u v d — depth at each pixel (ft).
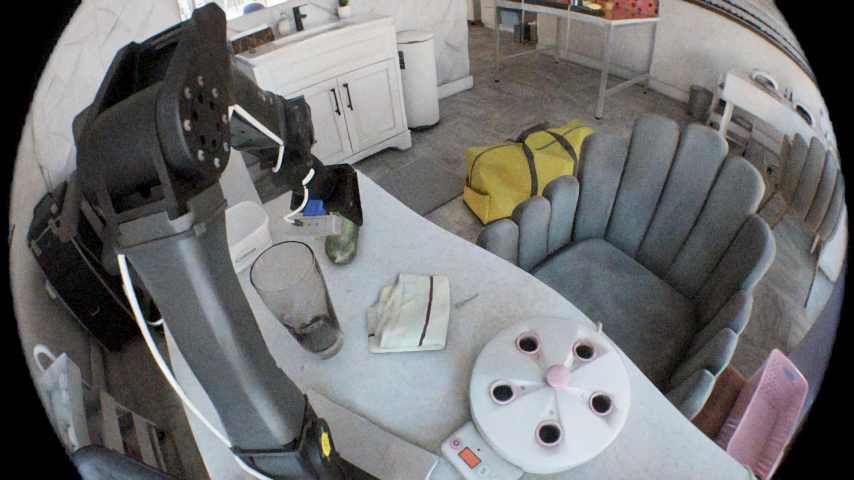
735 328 1.763
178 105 0.444
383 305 1.698
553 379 1.072
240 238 1.906
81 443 1.459
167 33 0.565
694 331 2.433
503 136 7.873
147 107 0.437
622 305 2.627
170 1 4.298
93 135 0.428
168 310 0.584
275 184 1.453
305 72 5.460
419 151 7.654
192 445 3.353
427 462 1.153
